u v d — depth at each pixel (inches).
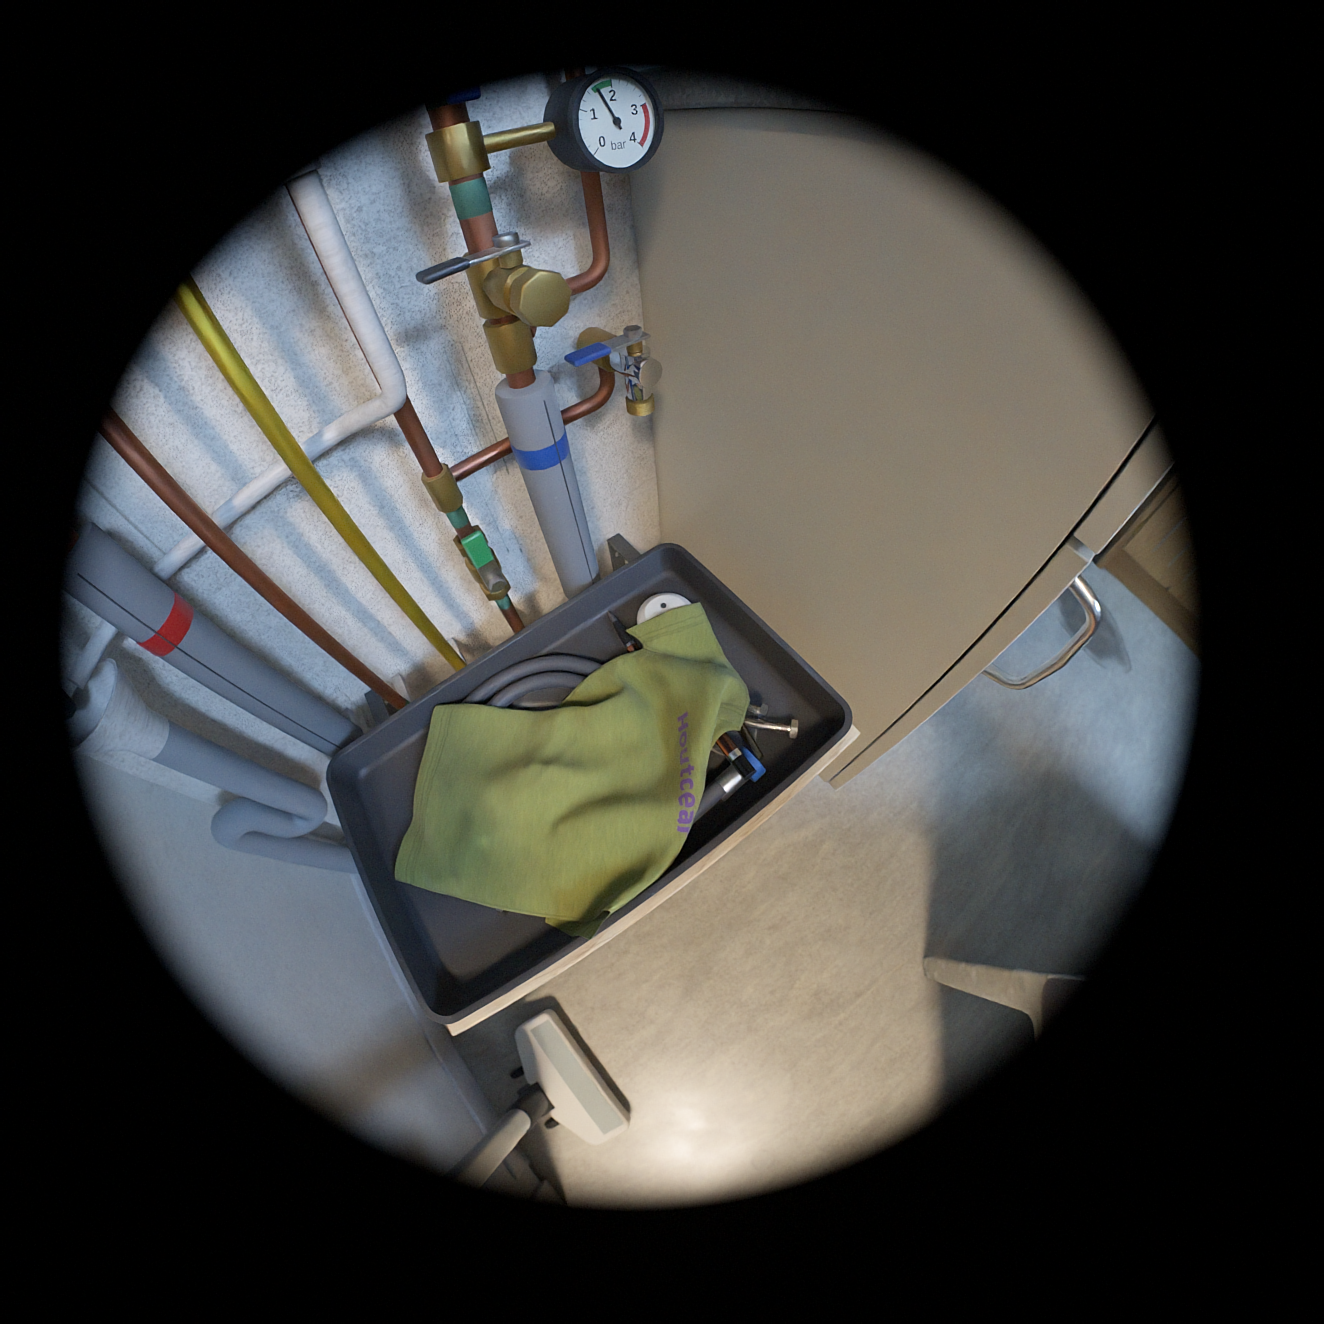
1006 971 14.80
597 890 13.91
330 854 22.02
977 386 7.65
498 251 8.08
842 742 16.40
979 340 7.01
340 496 13.76
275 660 16.08
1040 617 33.12
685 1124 19.07
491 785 15.58
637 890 12.98
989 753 28.20
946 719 29.98
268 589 11.66
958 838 25.69
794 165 7.39
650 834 14.44
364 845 14.97
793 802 28.60
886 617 14.30
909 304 7.76
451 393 13.77
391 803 16.72
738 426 15.19
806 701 17.15
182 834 15.07
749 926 24.98
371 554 13.31
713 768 16.38
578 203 11.25
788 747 16.46
